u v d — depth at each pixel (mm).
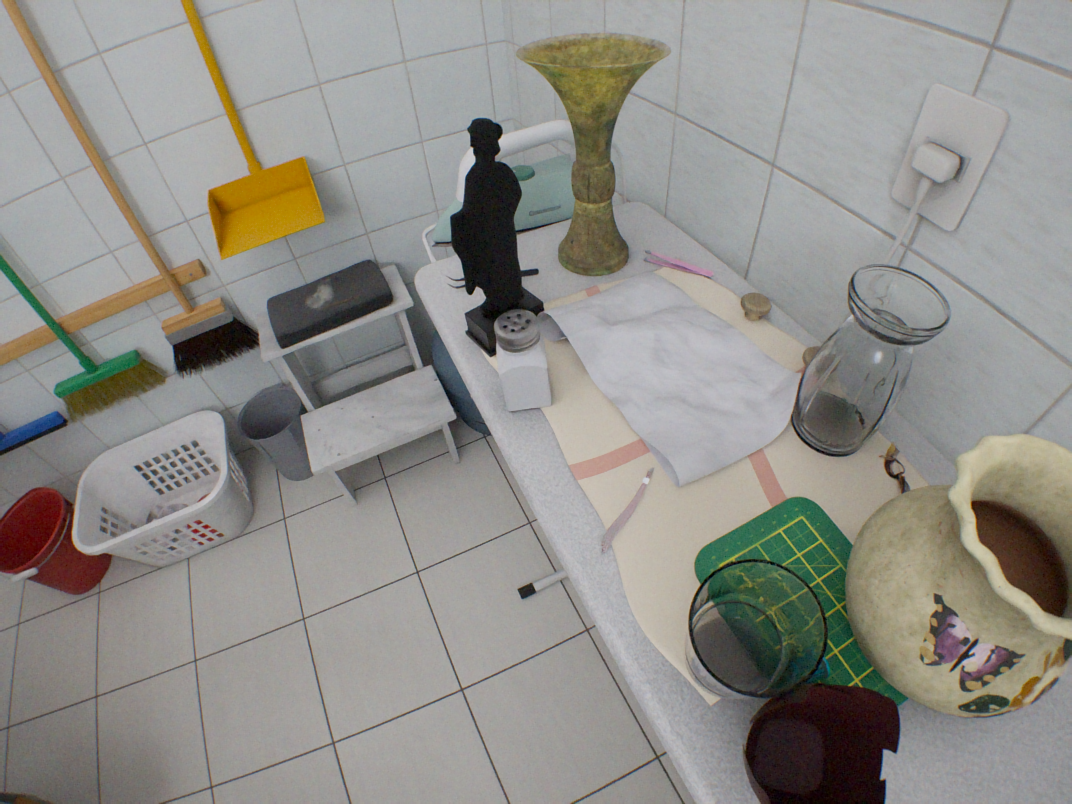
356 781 969
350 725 1051
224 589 1288
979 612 220
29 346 1019
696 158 694
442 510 1417
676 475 441
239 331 1251
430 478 1490
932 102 357
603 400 505
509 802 933
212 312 1183
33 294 948
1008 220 343
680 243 676
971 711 227
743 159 611
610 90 462
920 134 380
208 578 1312
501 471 1488
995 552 308
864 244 495
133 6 731
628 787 933
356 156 1144
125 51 775
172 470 1437
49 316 991
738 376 503
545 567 1285
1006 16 276
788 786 275
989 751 264
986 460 243
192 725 1046
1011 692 214
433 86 1104
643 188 852
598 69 422
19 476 1250
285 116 1008
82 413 1172
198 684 1115
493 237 476
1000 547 305
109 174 879
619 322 544
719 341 527
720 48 558
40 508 1265
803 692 247
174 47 814
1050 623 176
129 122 863
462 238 471
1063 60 255
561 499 438
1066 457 233
